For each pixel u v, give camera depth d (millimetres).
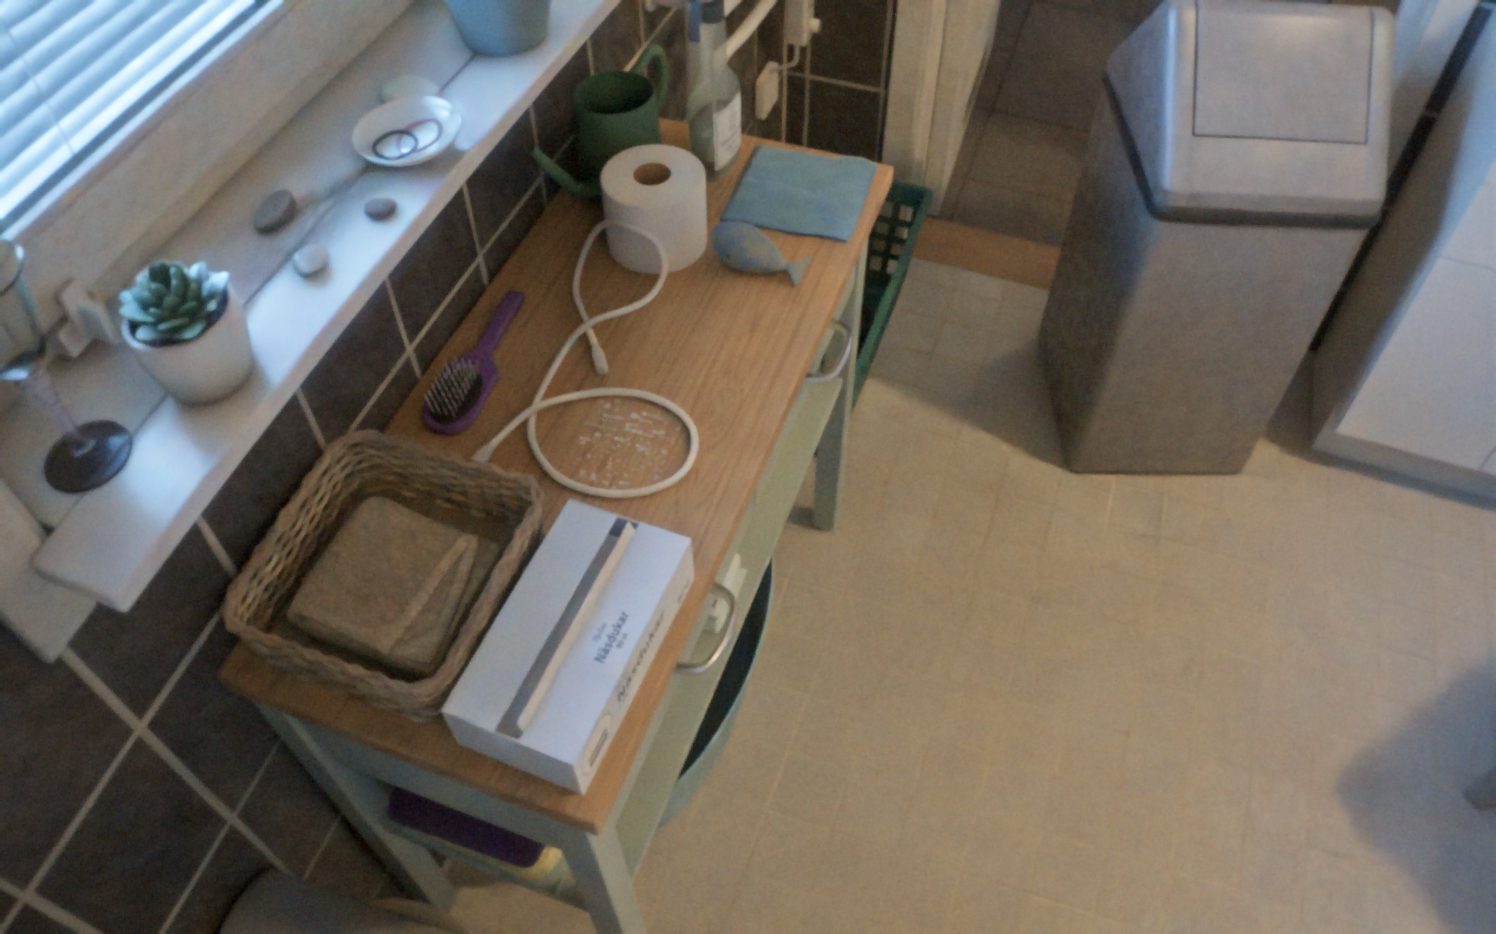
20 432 768
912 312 2293
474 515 1049
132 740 868
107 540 709
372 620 924
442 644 922
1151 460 1988
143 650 856
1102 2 3091
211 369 752
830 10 2026
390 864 1365
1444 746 1685
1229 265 1616
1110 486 2014
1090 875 1578
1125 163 1663
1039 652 1807
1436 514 1968
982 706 1749
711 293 1240
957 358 2212
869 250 2289
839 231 1295
